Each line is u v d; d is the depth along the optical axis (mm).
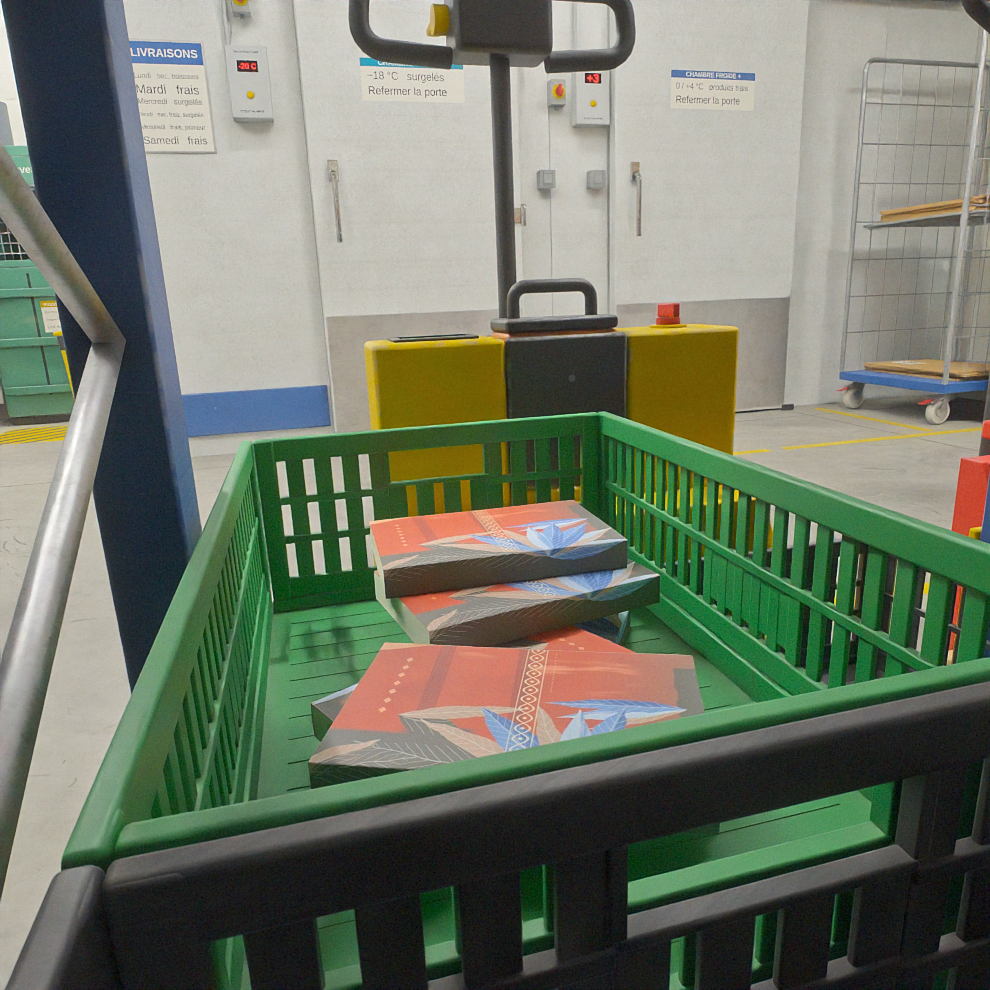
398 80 3192
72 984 152
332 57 3105
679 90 3511
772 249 3842
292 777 504
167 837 185
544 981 213
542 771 208
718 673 621
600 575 635
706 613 640
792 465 2816
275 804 195
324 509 771
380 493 780
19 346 4531
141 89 3024
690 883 237
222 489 540
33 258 388
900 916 251
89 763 1117
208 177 3170
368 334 3422
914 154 4020
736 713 228
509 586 618
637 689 452
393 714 433
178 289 3247
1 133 4488
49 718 1247
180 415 583
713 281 3800
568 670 478
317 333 3445
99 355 477
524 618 578
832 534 476
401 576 599
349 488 773
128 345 511
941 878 248
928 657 406
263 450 735
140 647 565
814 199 3932
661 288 3736
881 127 3930
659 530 717
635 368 960
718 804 211
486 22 1033
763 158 3706
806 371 4182
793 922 238
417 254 3393
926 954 260
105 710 1266
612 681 462
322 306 3418
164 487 540
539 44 1059
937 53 3908
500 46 1047
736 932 232
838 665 480
